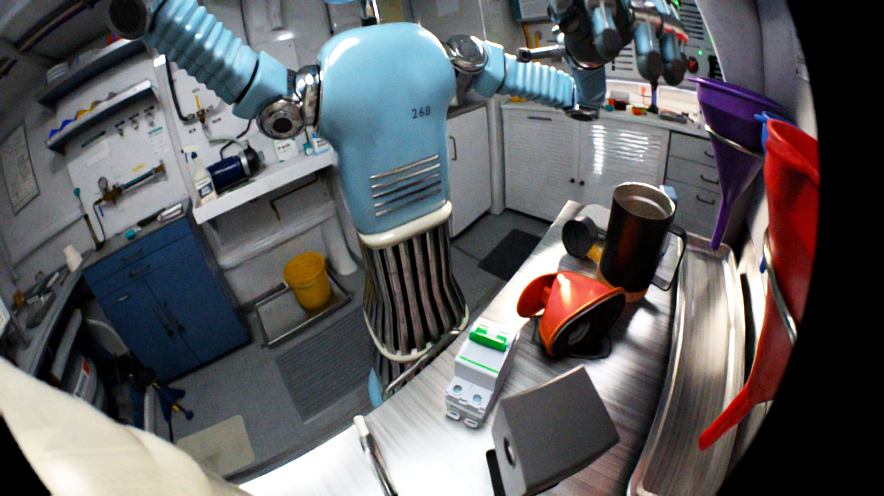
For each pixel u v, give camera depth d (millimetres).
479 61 489
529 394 104
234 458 735
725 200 128
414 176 519
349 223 1864
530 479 64
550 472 63
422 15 2044
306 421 947
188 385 1089
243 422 923
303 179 1758
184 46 278
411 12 1997
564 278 232
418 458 157
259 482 137
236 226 1531
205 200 1118
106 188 942
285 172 1291
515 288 303
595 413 77
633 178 1173
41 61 419
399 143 482
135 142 1066
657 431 73
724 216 130
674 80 74
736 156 96
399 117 465
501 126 1950
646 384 125
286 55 1524
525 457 75
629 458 79
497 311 281
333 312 1589
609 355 175
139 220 1136
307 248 1884
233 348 1371
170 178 1235
